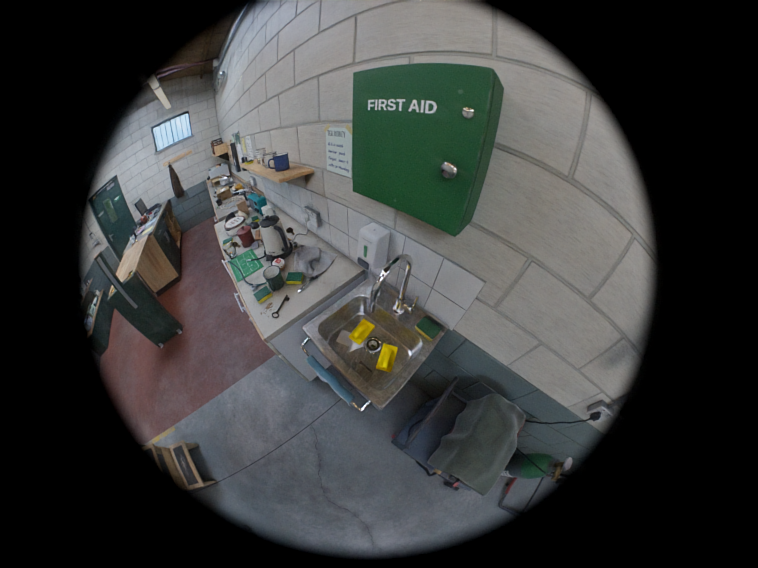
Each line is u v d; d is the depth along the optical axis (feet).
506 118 0.823
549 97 0.481
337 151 2.204
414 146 1.107
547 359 1.352
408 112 0.975
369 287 2.977
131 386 2.156
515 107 0.720
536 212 1.028
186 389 3.233
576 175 0.641
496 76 0.516
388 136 1.192
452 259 1.871
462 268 1.802
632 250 0.397
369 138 1.313
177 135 5.863
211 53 2.718
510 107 0.747
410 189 1.332
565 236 0.902
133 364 2.817
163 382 3.031
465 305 1.977
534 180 0.927
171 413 2.433
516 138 0.860
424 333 2.351
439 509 1.652
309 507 1.735
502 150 0.996
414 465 2.717
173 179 7.019
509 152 0.966
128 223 5.480
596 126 0.317
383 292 2.942
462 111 0.745
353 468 2.691
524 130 0.780
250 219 4.444
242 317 5.490
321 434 3.286
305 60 1.524
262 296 2.571
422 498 1.989
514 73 0.542
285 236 3.233
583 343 0.945
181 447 1.563
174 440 1.831
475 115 0.716
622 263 0.505
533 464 0.837
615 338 0.603
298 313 2.497
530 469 0.875
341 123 1.900
